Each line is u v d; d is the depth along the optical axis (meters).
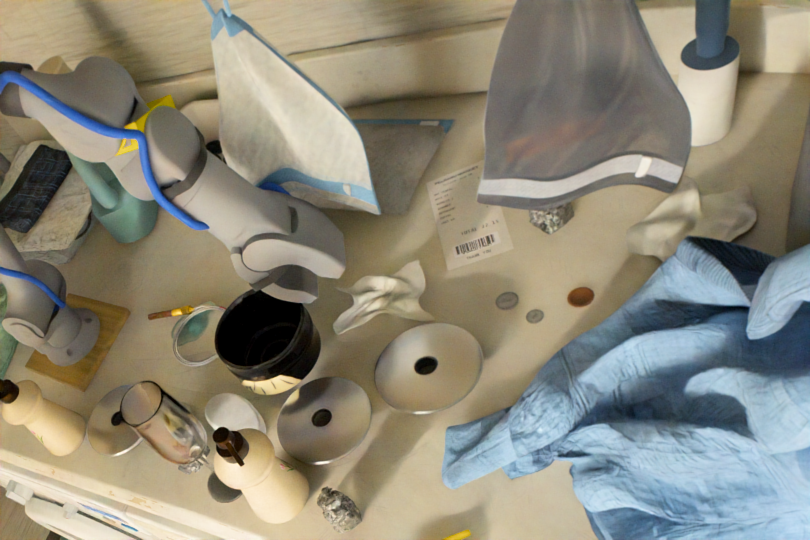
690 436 0.527
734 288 0.529
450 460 0.698
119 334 1.061
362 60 0.908
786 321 0.478
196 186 0.670
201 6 0.962
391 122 0.899
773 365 0.524
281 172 0.756
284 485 0.728
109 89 0.614
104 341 1.050
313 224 0.732
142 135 0.624
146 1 0.994
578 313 0.699
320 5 0.881
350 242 0.892
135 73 1.142
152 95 1.144
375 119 0.921
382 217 0.881
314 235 0.723
